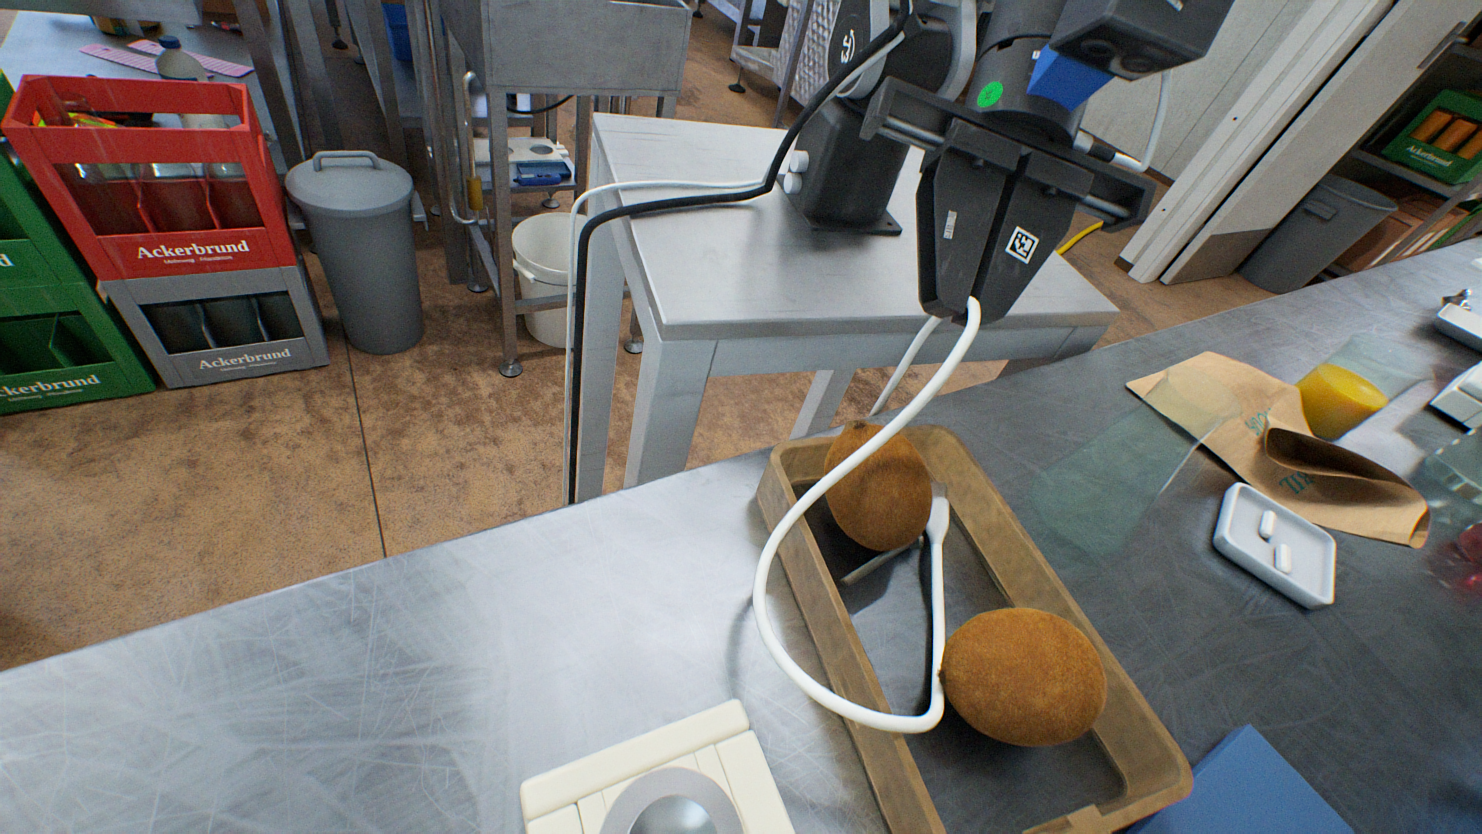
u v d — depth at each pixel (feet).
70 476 3.806
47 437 3.949
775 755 0.797
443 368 5.057
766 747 0.802
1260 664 1.061
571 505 0.996
